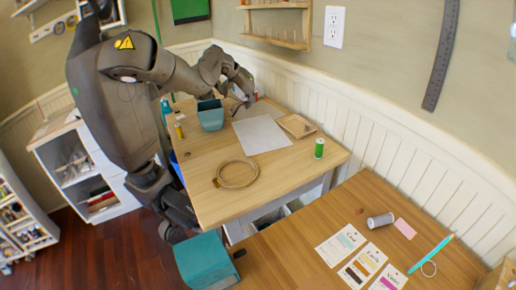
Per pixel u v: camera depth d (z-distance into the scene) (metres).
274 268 0.335
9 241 0.515
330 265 0.332
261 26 0.781
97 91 0.271
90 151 0.871
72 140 1.073
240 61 1.085
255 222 0.941
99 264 0.894
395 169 0.472
